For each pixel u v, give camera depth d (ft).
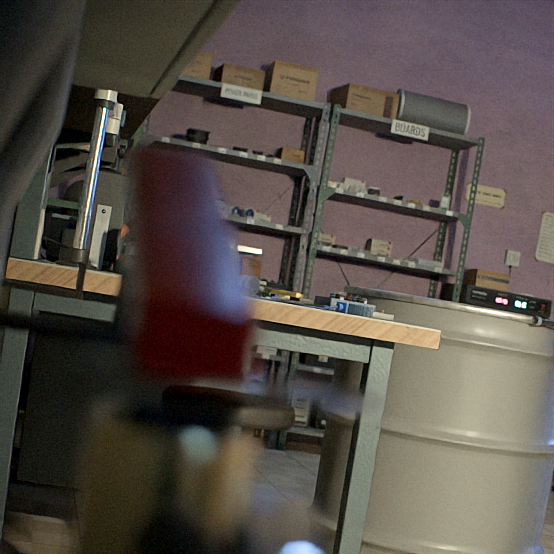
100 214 8.042
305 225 21.268
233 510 0.747
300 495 16.919
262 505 0.768
